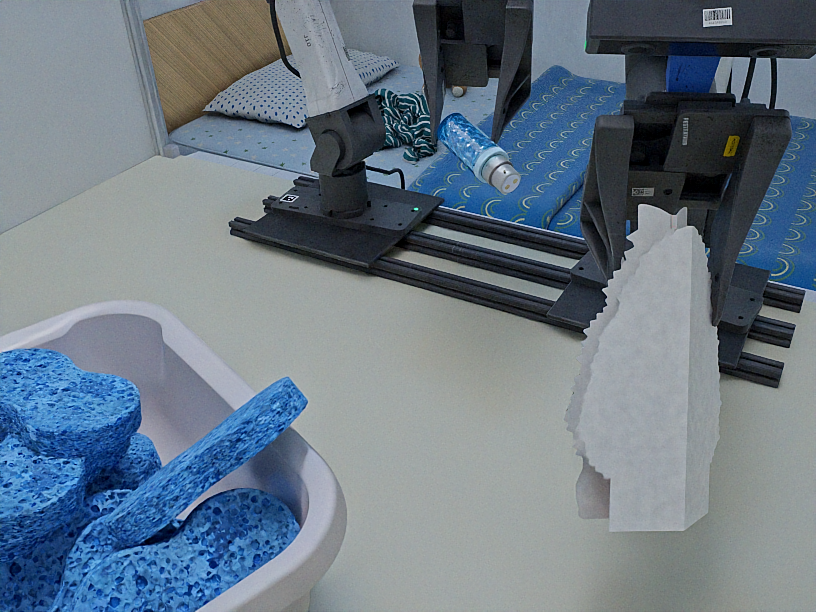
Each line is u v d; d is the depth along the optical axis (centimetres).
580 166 191.0
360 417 76.4
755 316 82.7
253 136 226.0
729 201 47.2
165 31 225.5
